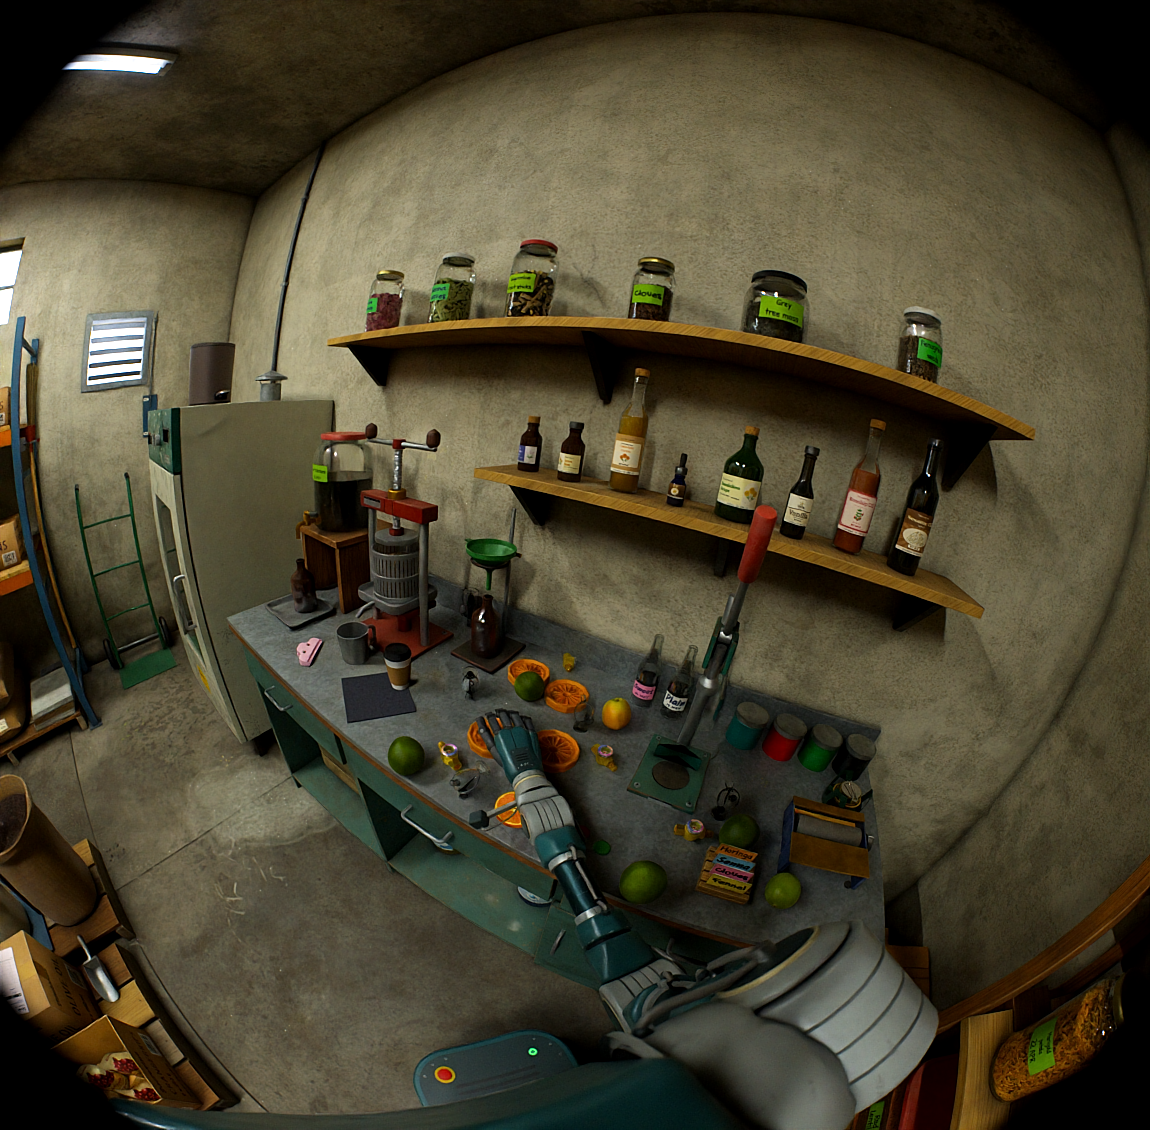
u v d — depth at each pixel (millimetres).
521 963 864
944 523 642
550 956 750
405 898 1001
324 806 1168
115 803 748
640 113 605
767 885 485
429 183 903
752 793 721
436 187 899
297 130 844
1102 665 406
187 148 573
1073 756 414
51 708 738
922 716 747
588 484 858
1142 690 245
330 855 1063
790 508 673
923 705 742
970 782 696
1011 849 484
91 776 758
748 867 517
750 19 315
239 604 1175
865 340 620
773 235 624
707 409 815
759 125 512
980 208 349
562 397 949
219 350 1018
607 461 947
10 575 530
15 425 437
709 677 649
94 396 1022
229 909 689
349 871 1030
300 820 1151
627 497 779
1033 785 522
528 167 775
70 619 1122
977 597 633
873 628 770
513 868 632
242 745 1366
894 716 783
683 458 746
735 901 481
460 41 533
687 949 512
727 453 824
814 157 498
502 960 864
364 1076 365
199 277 1326
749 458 692
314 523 1072
